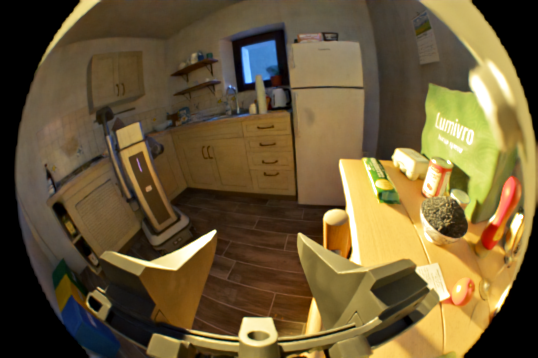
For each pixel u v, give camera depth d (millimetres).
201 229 1378
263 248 1153
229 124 1381
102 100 822
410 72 688
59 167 502
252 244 1197
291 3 1096
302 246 105
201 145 1566
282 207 1595
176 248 1098
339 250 202
